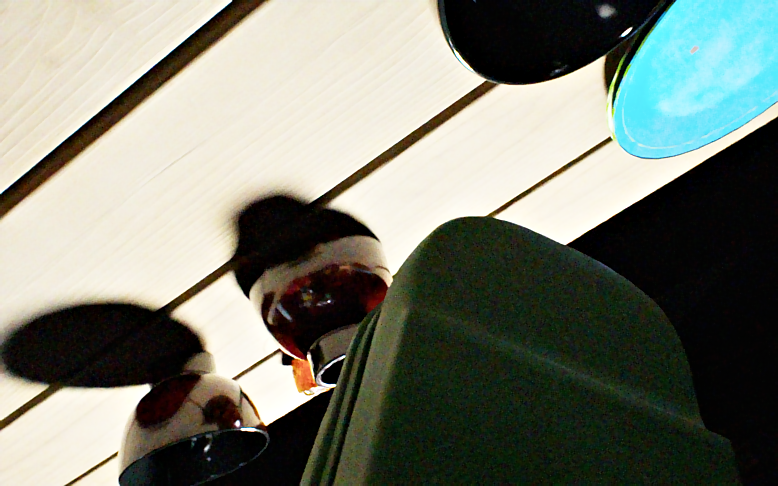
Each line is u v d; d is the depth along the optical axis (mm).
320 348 409
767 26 408
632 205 2352
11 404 453
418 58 327
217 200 358
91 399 493
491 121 397
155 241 366
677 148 478
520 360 53
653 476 51
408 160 397
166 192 337
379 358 53
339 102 331
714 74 431
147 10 248
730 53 417
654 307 70
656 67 397
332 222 421
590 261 71
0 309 362
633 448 52
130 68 266
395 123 363
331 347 405
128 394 511
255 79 297
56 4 233
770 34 417
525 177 472
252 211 378
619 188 553
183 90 287
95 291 383
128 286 392
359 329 71
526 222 536
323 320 407
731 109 472
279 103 316
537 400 51
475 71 227
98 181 312
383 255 454
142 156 309
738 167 2451
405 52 320
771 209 3048
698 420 61
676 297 3715
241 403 456
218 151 327
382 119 356
